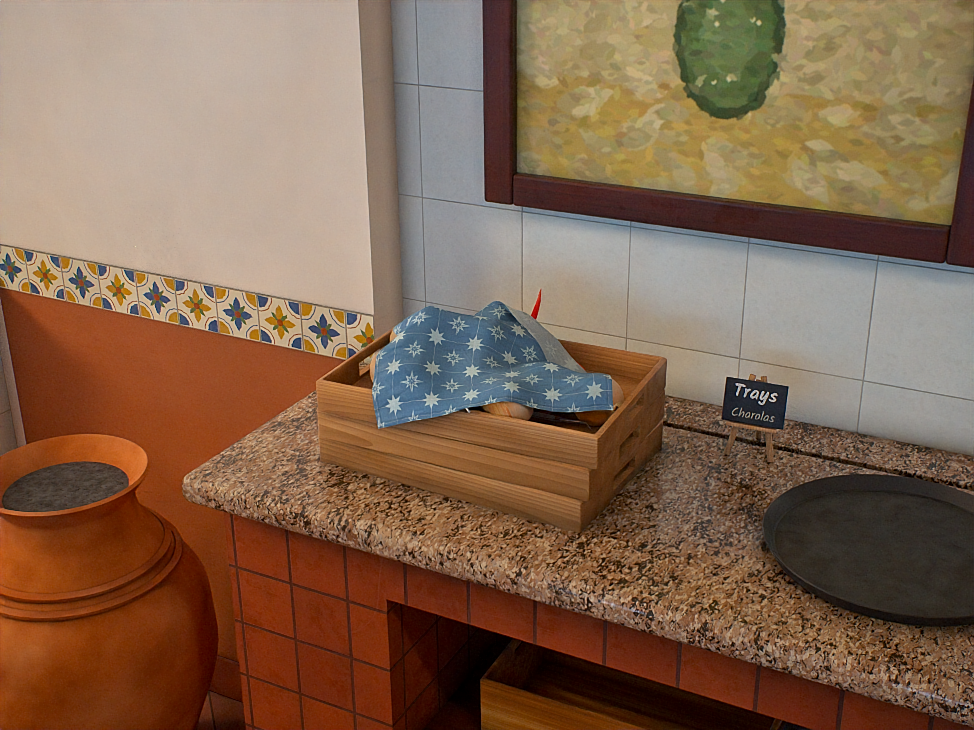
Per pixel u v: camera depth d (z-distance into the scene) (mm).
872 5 1769
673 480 1892
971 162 1766
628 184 2040
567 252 2163
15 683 2242
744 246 2009
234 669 2815
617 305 2155
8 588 2266
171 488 2712
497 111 2082
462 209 2231
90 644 2243
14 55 2464
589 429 1811
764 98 1886
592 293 2169
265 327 2411
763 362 2066
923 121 1793
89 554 2274
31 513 2195
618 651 1707
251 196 2315
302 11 2118
